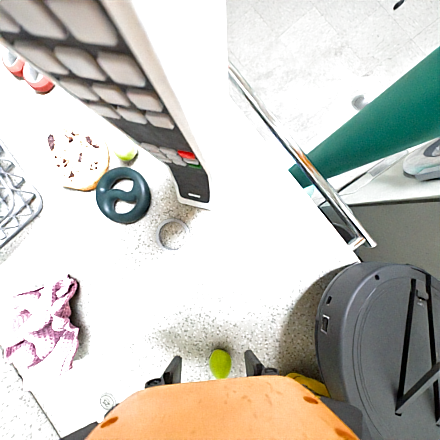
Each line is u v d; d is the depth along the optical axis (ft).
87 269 0.629
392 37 3.043
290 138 0.659
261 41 3.313
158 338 0.604
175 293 0.591
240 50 3.367
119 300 0.618
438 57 0.693
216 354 0.535
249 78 3.364
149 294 0.603
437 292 0.429
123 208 0.604
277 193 0.538
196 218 0.573
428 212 1.334
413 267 0.432
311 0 3.182
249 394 0.203
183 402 0.194
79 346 0.644
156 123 0.173
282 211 0.538
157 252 0.594
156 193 0.587
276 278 0.548
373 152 1.134
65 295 0.570
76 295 0.639
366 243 0.647
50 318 0.547
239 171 0.550
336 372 0.353
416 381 0.368
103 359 0.634
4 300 0.679
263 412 0.167
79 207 0.625
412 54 3.015
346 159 1.347
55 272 0.646
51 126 0.628
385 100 0.927
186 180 0.447
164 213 0.586
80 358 0.646
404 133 0.903
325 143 1.533
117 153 0.523
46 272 0.651
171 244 0.587
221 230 0.564
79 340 0.644
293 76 3.264
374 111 0.996
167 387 0.249
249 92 0.673
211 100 0.231
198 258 0.577
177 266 0.587
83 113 0.610
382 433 0.332
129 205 0.601
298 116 3.278
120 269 0.613
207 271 0.574
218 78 0.239
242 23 3.345
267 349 0.559
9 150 0.653
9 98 0.645
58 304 0.542
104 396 0.633
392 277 0.412
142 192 0.547
